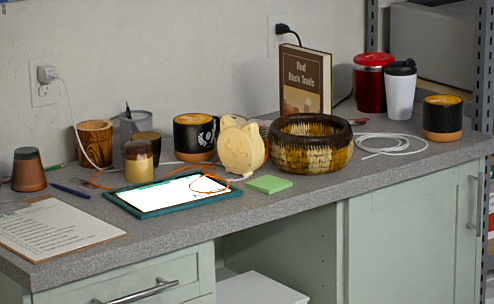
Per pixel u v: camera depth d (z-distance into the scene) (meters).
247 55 3.404
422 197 3.180
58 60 3.064
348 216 3.033
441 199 3.224
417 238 3.204
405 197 3.132
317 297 3.162
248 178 2.978
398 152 3.130
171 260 2.753
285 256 3.235
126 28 3.157
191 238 2.709
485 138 3.217
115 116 3.199
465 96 3.399
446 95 3.235
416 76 3.354
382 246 3.135
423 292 3.266
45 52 3.038
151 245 2.650
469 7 3.645
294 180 2.959
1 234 2.675
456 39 3.418
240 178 2.970
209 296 2.830
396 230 3.152
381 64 3.384
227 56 3.365
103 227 2.699
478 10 3.258
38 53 3.027
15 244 2.622
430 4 3.614
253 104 3.455
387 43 3.700
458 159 3.154
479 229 3.259
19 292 2.547
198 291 2.808
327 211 3.060
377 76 3.391
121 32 3.152
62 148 3.129
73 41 3.077
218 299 3.133
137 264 2.691
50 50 3.045
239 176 2.993
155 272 2.734
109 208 2.816
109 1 3.110
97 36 3.113
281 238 3.233
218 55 3.346
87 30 3.093
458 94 3.418
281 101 3.230
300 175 2.990
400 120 3.374
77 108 3.127
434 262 3.264
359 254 3.082
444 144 3.180
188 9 3.255
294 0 3.455
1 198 2.890
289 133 3.113
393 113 3.372
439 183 3.193
